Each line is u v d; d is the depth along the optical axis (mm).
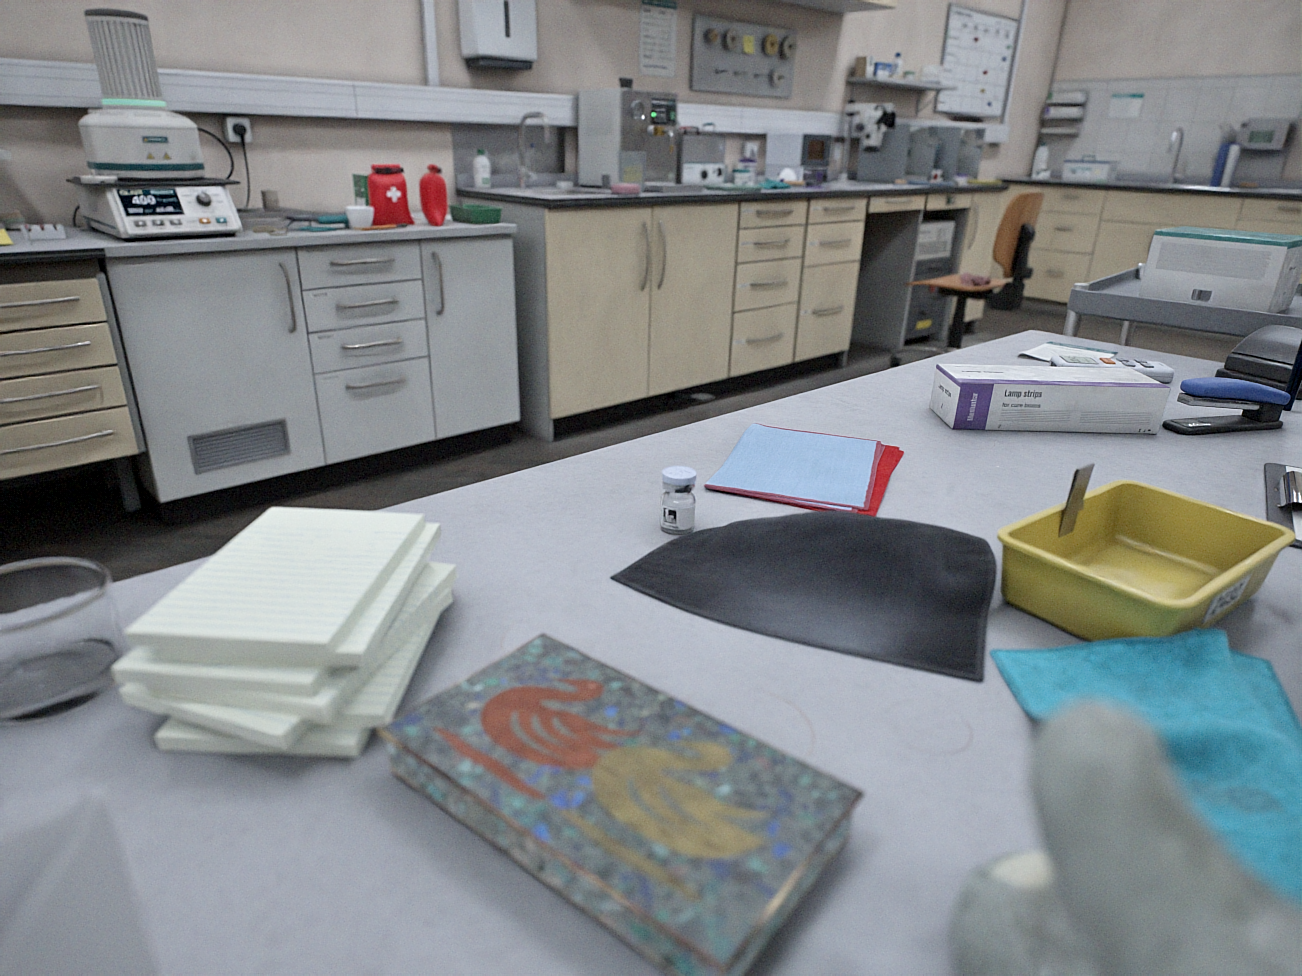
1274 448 908
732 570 609
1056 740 174
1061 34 6071
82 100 2366
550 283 2987
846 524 578
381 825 382
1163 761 169
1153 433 942
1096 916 165
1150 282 1479
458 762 382
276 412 2531
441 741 395
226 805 391
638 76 3694
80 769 411
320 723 431
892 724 458
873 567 572
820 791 371
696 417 3592
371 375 2702
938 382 988
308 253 2449
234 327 2375
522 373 3259
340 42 2829
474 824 376
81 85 2354
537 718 413
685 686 485
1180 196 5295
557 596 577
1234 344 5259
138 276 2177
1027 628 554
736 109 4071
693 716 417
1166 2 5567
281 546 498
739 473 788
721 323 3670
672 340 3496
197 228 2243
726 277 3599
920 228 4631
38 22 2296
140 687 428
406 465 2956
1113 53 5864
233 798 395
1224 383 932
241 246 2299
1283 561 655
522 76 3319
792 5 4189
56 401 2078
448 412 2941
